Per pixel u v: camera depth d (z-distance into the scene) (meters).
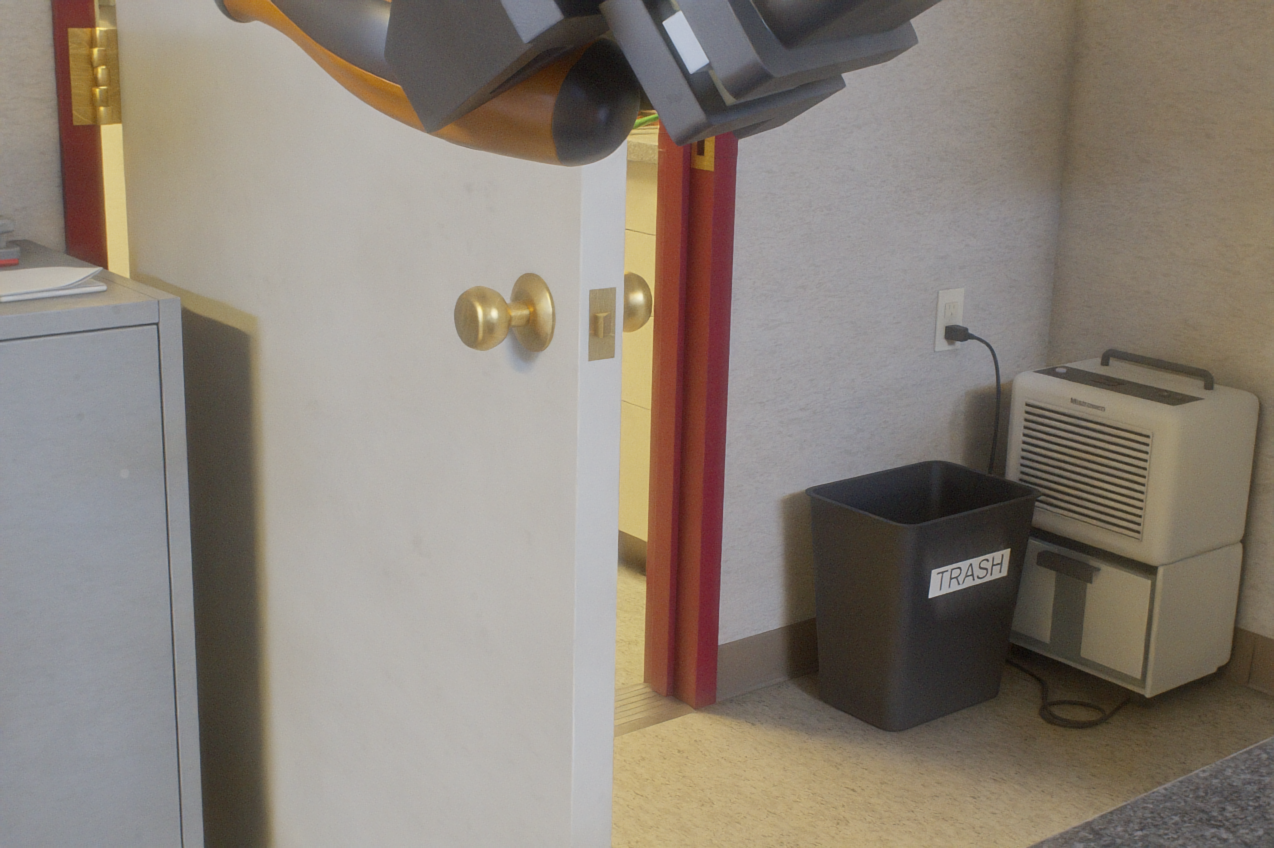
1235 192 3.055
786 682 3.133
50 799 1.806
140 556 1.810
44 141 2.105
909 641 2.881
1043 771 2.810
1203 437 2.933
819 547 2.970
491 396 1.511
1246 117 3.018
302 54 1.716
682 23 0.270
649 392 3.474
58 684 1.784
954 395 3.279
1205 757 2.876
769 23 0.267
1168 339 3.205
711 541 2.943
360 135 1.641
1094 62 3.247
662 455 2.950
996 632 3.029
